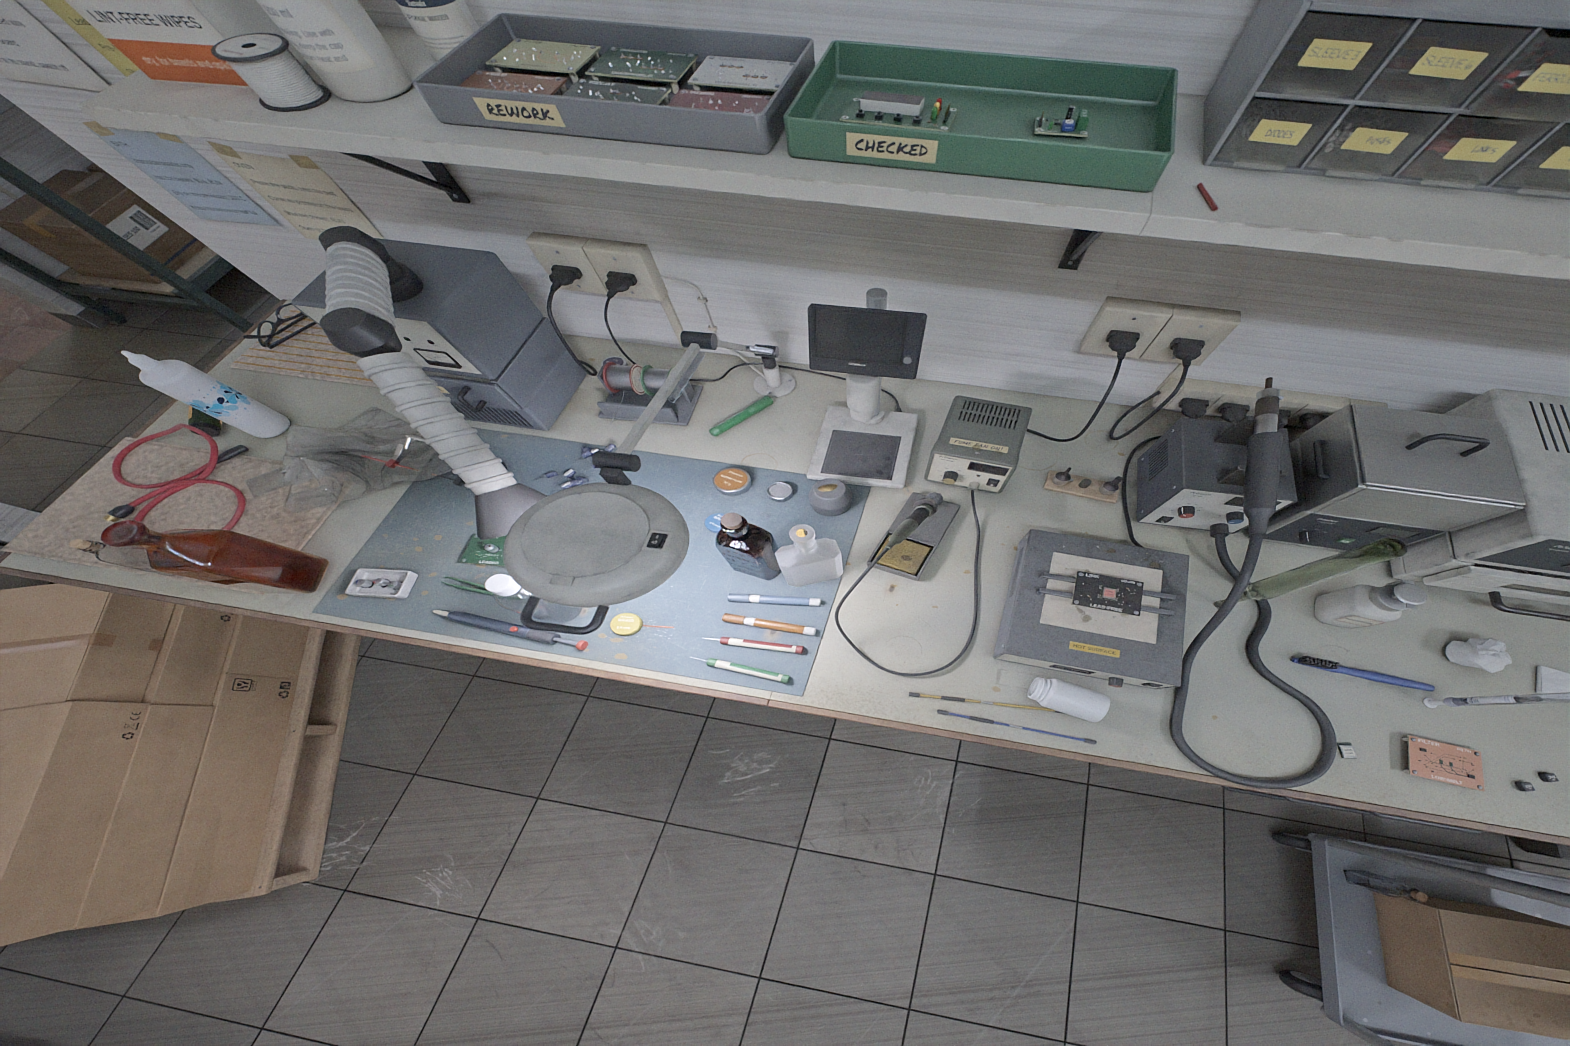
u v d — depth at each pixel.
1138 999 1.140
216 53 0.415
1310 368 0.735
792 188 0.415
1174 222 0.391
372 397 0.872
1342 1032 1.117
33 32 0.580
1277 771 0.626
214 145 0.683
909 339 0.565
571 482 0.778
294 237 0.821
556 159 0.425
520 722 1.387
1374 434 0.610
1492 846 1.266
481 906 1.211
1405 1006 1.018
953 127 0.433
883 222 0.631
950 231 0.628
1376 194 0.399
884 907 1.212
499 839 1.270
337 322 0.453
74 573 0.734
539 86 0.436
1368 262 0.580
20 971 1.160
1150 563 0.675
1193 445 0.680
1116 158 0.379
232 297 2.085
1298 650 0.689
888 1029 1.118
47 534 0.756
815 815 1.293
